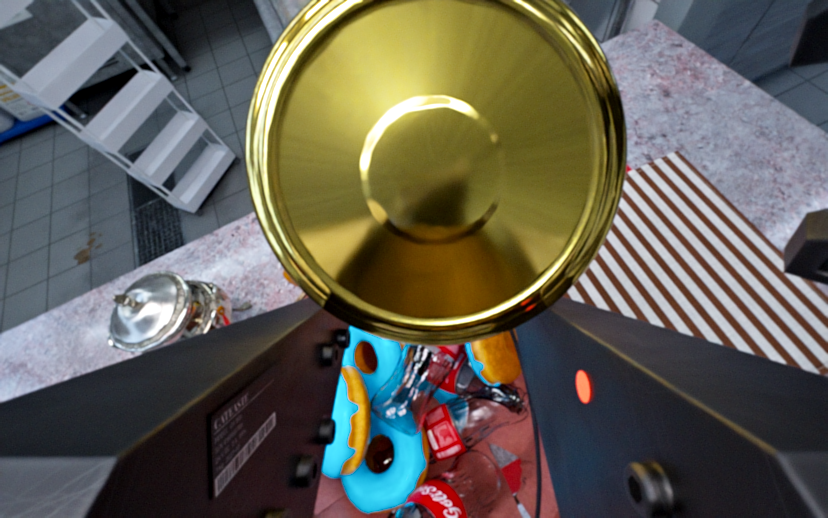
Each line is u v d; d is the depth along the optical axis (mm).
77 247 1683
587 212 78
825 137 569
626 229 541
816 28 71
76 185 1866
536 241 81
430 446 361
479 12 70
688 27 755
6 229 1794
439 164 77
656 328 67
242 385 51
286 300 567
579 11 975
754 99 618
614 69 690
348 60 73
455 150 76
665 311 483
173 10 2420
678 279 499
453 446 360
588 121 74
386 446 452
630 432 52
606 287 507
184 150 1505
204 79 2118
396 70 73
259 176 79
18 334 605
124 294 396
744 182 553
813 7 71
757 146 578
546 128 75
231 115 1947
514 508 327
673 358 52
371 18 71
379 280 84
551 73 72
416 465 322
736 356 52
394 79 73
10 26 1656
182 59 2107
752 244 507
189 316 436
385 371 359
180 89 2106
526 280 83
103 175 1873
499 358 302
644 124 625
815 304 463
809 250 54
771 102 611
